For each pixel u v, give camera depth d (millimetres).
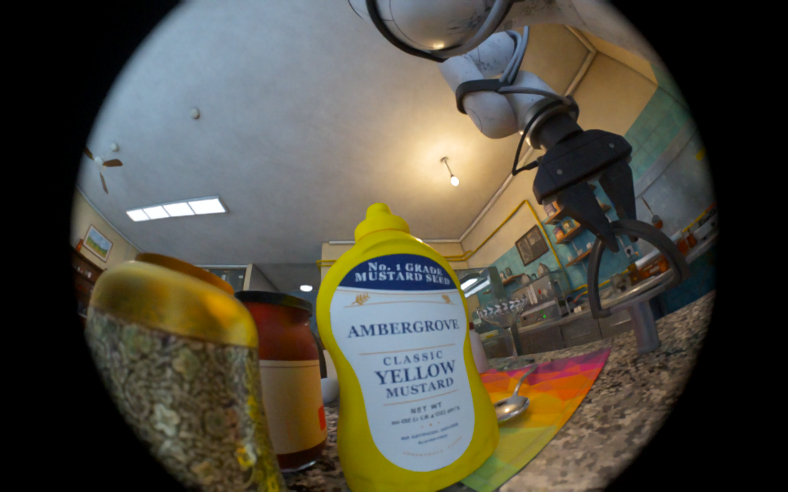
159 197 1513
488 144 1933
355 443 59
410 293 102
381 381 77
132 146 783
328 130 1598
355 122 1579
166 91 650
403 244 115
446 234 3576
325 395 238
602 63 709
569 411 74
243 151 1529
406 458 56
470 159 2117
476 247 3328
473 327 368
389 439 62
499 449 69
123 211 1303
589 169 131
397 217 134
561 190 160
